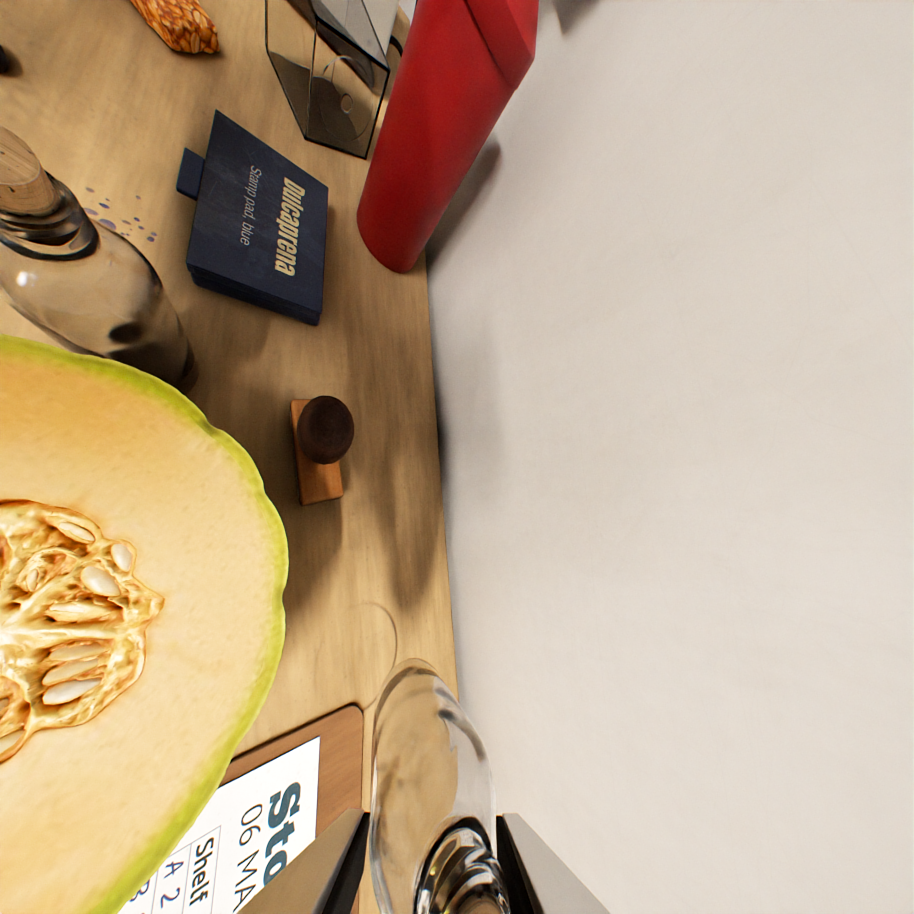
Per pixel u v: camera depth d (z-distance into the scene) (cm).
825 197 7.7
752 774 8.6
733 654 9.3
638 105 12.5
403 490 21.8
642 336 12.5
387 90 30.4
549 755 15.8
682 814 10.2
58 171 10.3
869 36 6.9
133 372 7.1
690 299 10.8
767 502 8.7
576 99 15.5
